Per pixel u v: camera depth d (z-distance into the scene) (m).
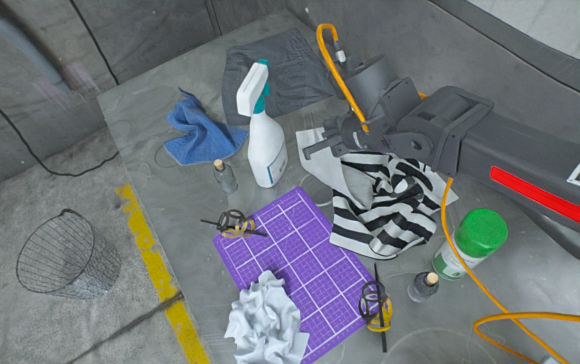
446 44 0.638
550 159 0.260
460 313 0.582
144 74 0.993
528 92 0.538
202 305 0.631
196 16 1.955
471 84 0.636
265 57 0.980
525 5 0.473
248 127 0.849
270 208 0.720
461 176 0.723
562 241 0.630
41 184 1.949
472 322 0.572
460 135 0.296
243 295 0.608
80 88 1.862
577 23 0.438
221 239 0.694
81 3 1.566
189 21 1.953
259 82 0.556
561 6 0.442
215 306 0.628
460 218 0.674
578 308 0.568
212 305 0.630
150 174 0.800
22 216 1.842
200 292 0.644
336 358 0.565
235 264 0.663
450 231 0.662
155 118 0.895
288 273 0.645
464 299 0.593
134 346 1.435
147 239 1.701
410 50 0.732
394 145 0.369
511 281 0.600
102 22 1.682
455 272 0.575
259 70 0.559
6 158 1.893
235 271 0.656
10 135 1.815
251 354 0.559
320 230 0.684
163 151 0.833
